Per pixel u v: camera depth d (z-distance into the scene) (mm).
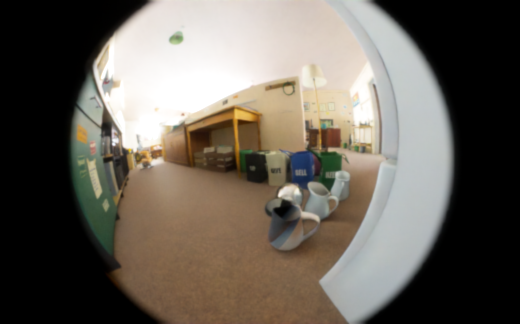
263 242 365
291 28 948
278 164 871
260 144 1495
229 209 607
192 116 2338
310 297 109
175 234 342
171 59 1193
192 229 406
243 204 663
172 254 229
